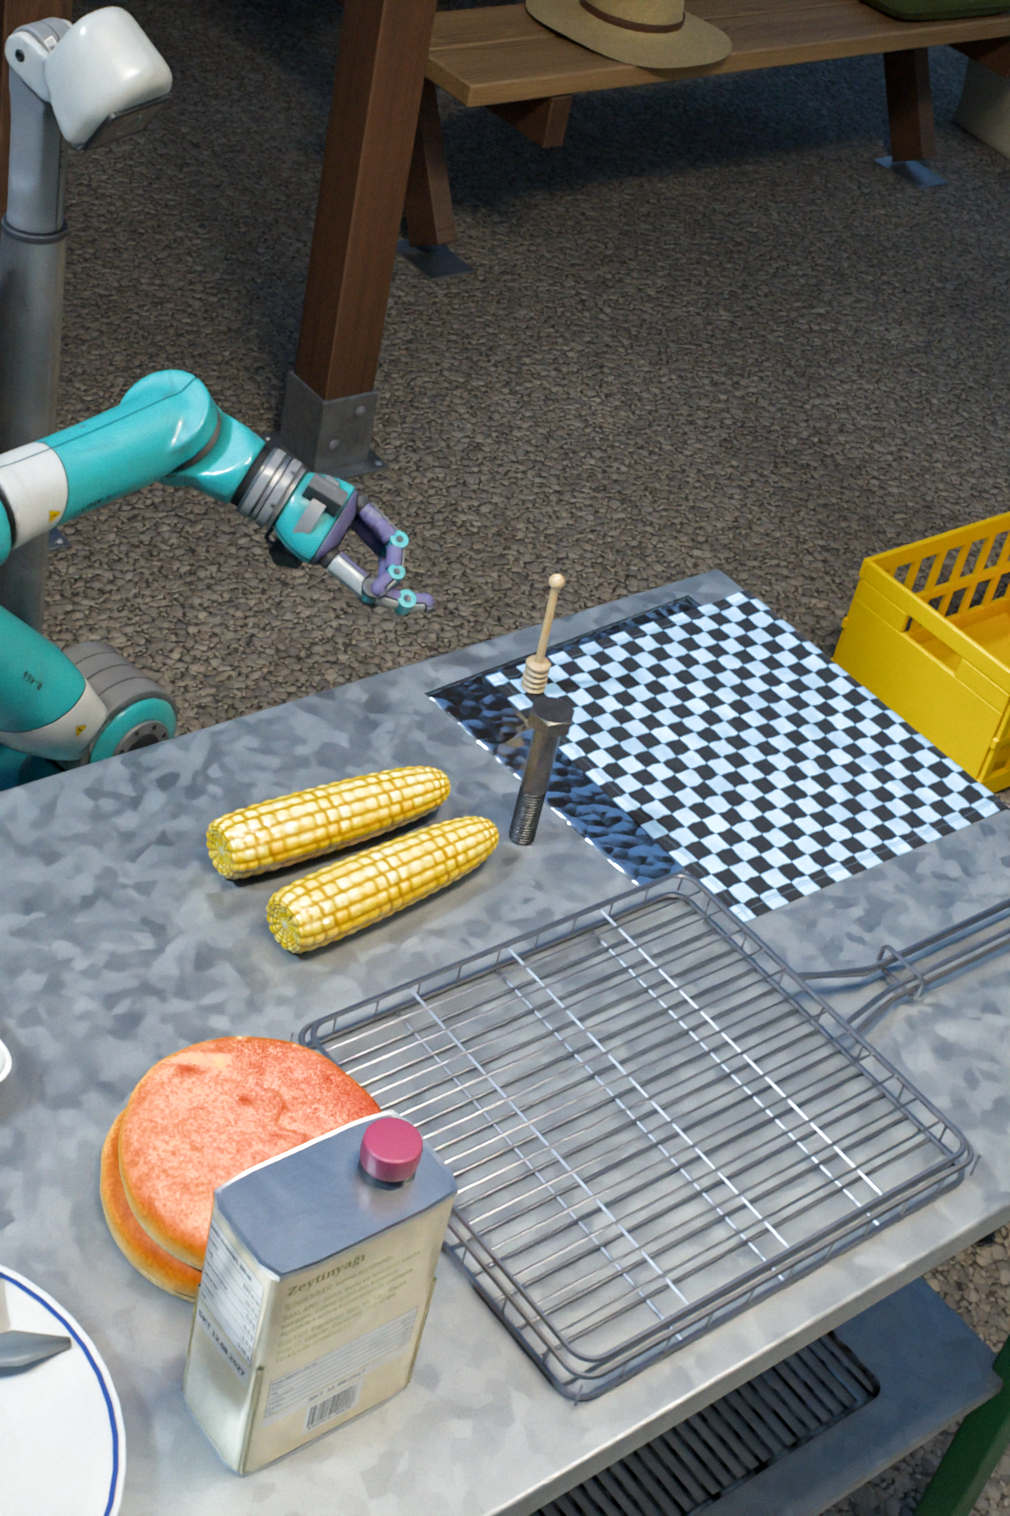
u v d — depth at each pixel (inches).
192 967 56.80
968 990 61.64
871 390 151.89
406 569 124.28
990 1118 57.85
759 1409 70.04
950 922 63.81
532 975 57.35
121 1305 48.37
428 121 150.78
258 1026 55.61
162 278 145.71
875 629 118.55
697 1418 69.34
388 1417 47.40
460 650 69.84
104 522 122.42
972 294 167.32
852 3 162.75
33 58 63.75
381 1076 54.88
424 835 59.79
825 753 69.06
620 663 70.82
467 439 136.71
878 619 118.17
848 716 70.85
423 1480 46.36
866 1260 53.29
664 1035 58.03
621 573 128.04
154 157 159.76
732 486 138.19
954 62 207.36
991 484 144.57
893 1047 59.28
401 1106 54.40
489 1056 56.27
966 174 186.02
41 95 64.24
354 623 119.30
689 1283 51.75
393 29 113.94
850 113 192.11
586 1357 48.10
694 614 73.83
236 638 116.29
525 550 128.08
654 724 68.60
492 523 129.69
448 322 148.27
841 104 193.41
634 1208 53.22
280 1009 56.21
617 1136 54.94
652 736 68.09
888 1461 69.53
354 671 115.94
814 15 158.66
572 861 62.83
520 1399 48.37
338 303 123.39
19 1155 51.06
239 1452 45.14
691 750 67.90
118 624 115.35
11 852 58.89
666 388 146.66
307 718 65.71
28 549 74.78
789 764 68.27
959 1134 55.51
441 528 128.26
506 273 155.60
